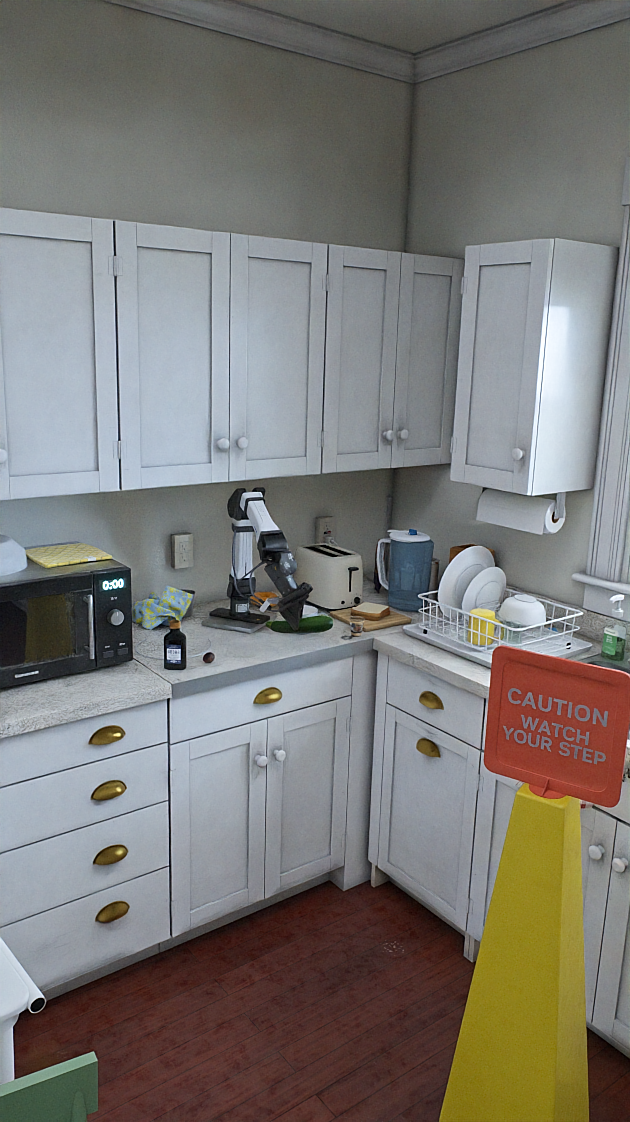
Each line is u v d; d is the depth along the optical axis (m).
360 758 2.914
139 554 2.929
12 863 2.227
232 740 2.570
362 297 2.871
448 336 3.129
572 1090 1.702
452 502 3.301
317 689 2.730
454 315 3.124
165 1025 2.393
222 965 2.629
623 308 2.616
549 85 2.744
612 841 2.176
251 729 2.604
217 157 2.799
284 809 2.764
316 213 3.066
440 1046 2.349
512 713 1.618
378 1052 2.323
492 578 2.823
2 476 2.281
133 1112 2.122
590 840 2.241
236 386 2.646
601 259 2.582
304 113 2.955
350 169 3.113
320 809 2.860
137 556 2.926
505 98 2.884
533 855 1.586
